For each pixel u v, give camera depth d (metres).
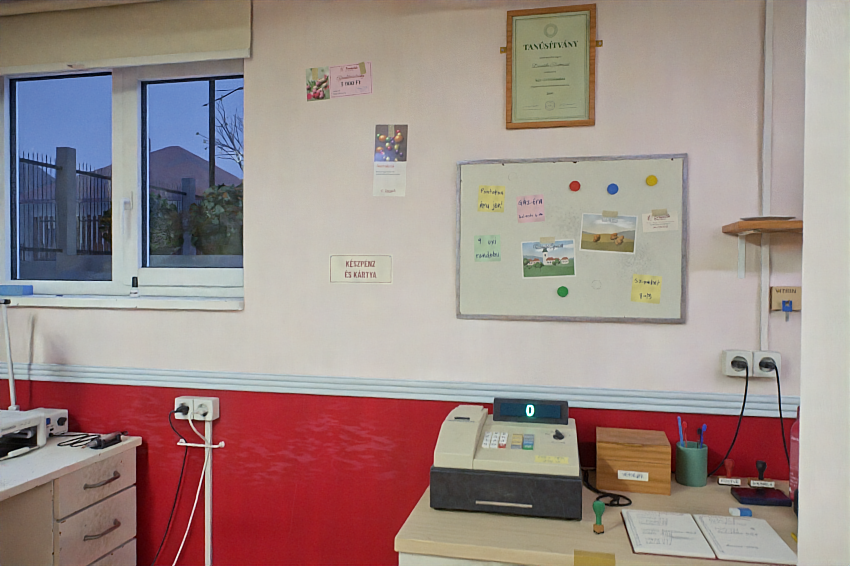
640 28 1.739
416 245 1.884
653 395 1.736
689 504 1.484
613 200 1.750
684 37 1.715
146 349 2.084
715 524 1.341
